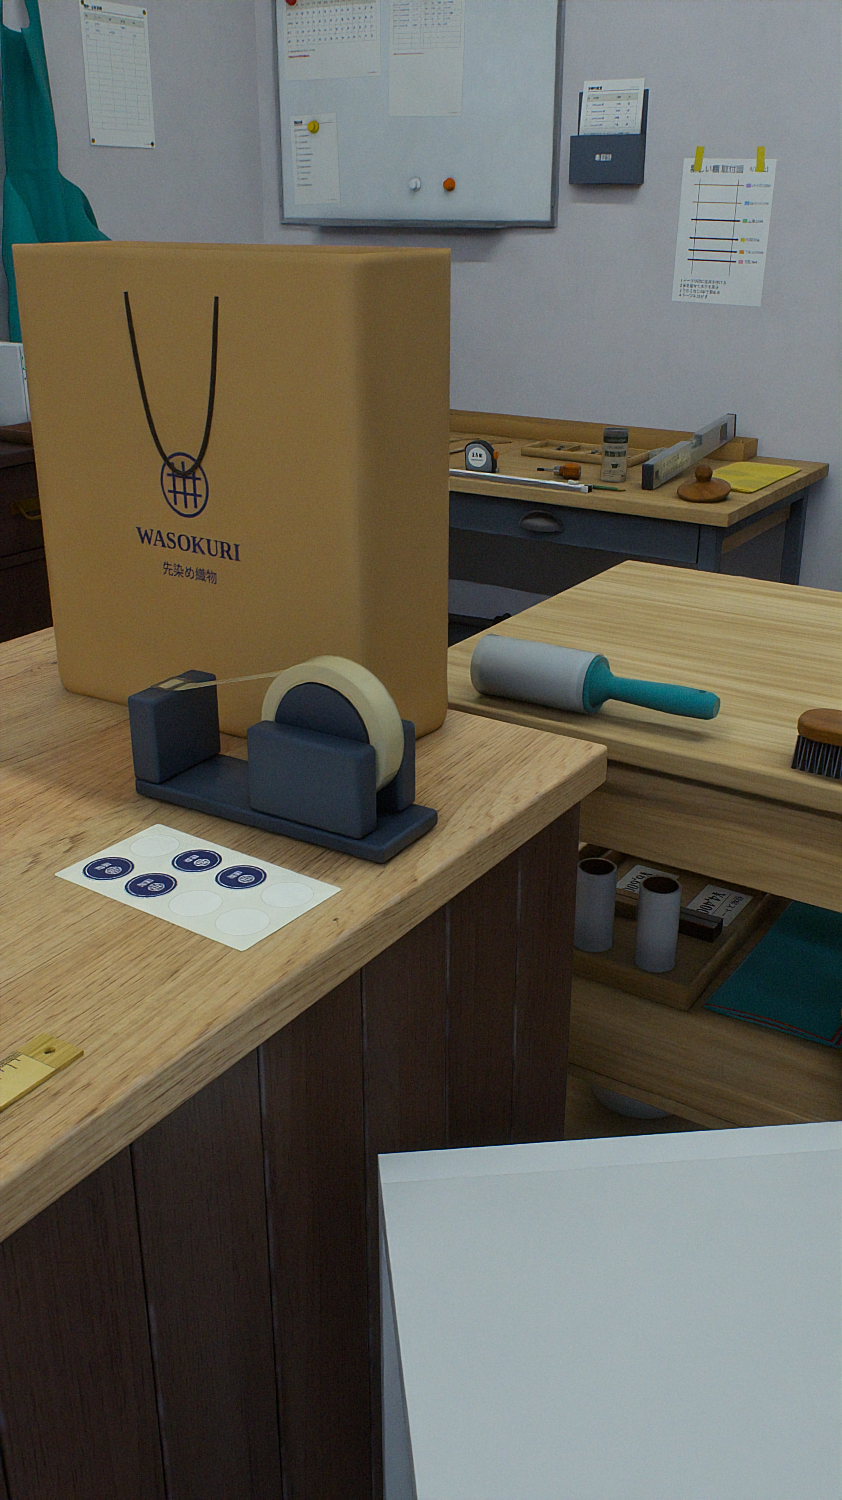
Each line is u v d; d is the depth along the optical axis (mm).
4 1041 673
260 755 869
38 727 1070
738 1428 623
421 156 3256
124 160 3146
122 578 1064
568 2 2954
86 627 1107
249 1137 760
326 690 851
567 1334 674
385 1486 873
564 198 3102
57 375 1031
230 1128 742
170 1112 668
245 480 961
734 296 2958
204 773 950
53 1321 650
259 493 957
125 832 894
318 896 811
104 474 1038
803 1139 814
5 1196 581
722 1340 671
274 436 933
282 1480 881
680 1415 630
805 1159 797
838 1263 719
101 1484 711
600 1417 628
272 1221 800
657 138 2941
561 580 3431
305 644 979
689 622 1503
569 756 1015
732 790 1173
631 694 1198
